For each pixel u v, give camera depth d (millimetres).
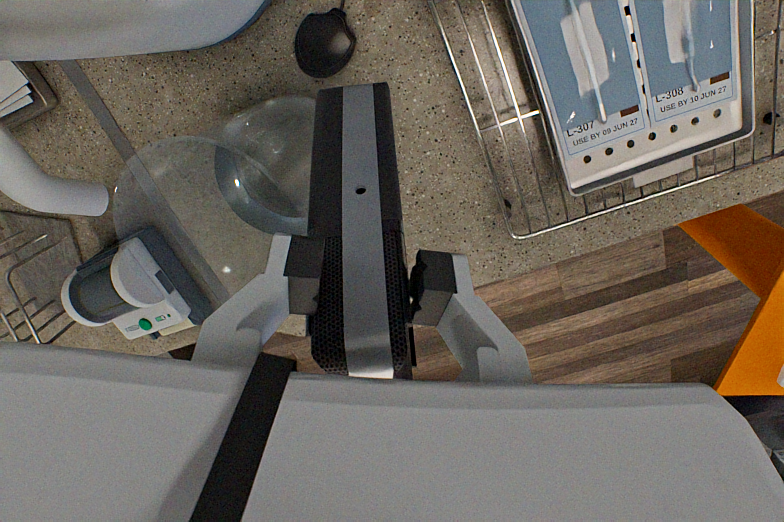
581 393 87
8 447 55
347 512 61
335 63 349
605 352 1705
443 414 76
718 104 322
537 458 74
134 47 232
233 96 381
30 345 67
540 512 67
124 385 65
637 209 416
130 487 56
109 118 395
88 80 375
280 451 65
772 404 1840
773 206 1317
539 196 417
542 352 1720
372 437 71
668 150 349
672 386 94
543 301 1585
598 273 1506
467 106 348
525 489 69
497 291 1573
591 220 426
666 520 70
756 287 655
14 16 141
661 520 70
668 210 413
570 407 83
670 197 406
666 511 71
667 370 1747
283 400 71
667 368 1741
